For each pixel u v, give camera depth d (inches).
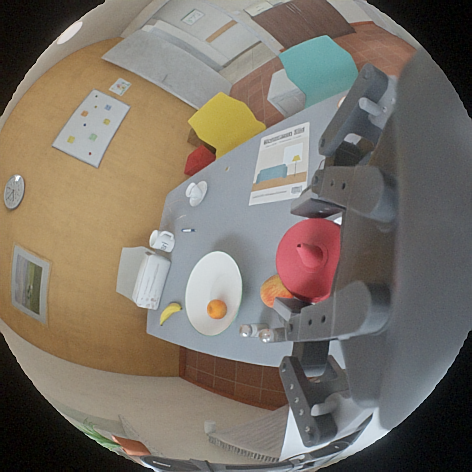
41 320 35.60
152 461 2.85
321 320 2.25
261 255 24.67
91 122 63.30
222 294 26.50
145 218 75.56
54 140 50.02
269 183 27.31
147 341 62.26
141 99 84.14
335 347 14.94
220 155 60.85
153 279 35.88
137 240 71.16
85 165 60.77
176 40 126.68
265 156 29.61
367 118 2.60
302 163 24.46
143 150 80.81
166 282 37.63
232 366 54.88
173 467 2.90
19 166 37.35
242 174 32.23
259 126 52.06
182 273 34.78
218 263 27.23
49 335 36.07
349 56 28.01
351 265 2.32
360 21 52.33
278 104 59.25
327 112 24.08
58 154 52.12
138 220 73.26
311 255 3.81
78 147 58.54
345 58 29.17
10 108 18.73
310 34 70.51
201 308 27.10
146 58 79.79
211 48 136.94
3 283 25.20
